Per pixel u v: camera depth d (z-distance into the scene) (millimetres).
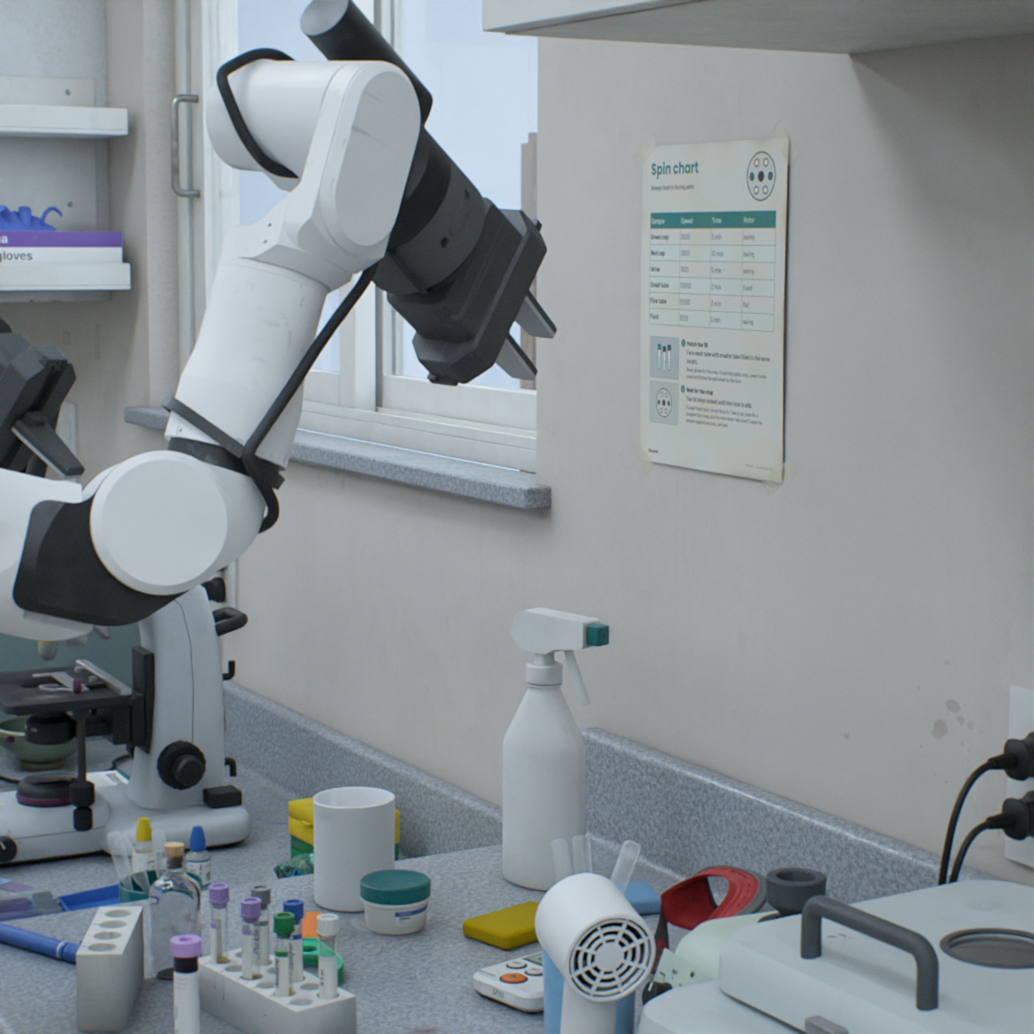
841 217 1697
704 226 1857
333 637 2579
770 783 1821
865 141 1666
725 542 1859
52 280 3013
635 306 1962
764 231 1782
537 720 1866
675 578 1930
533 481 2154
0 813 2376
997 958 1261
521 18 1467
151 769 2451
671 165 1896
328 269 1235
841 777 1736
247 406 1215
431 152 1293
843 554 1718
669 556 1937
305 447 2546
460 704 2304
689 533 1907
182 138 3041
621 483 2000
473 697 2278
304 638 2654
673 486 1925
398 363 2636
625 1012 1490
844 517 1714
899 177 1633
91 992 1537
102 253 3053
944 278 1595
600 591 2043
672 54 1888
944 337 1599
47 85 3123
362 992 1621
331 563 2573
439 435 2410
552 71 2067
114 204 3170
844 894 1705
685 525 1911
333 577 2570
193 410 1215
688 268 1882
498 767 2238
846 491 1710
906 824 1669
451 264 1323
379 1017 1569
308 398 2732
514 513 2179
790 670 1788
